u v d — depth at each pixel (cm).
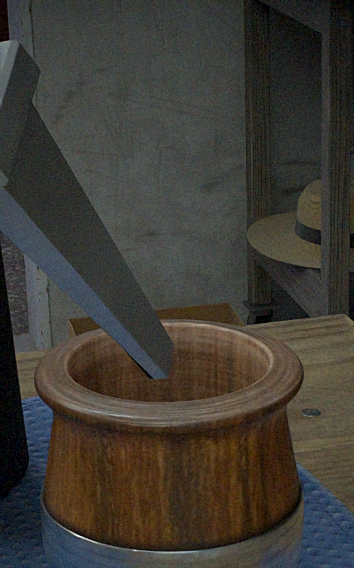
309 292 277.6
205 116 307.9
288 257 282.9
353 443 67.0
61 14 294.8
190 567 47.2
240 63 305.8
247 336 50.8
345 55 253.8
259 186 304.4
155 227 313.5
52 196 37.6
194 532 47.0
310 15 259.9
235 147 311.5
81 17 295.8
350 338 77.9
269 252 285.7
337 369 74.4
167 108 305.6
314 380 73.3
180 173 310.8
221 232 317.0
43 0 293.2
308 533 59.5
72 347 50.3
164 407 46.0
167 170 310.0
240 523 47.4
